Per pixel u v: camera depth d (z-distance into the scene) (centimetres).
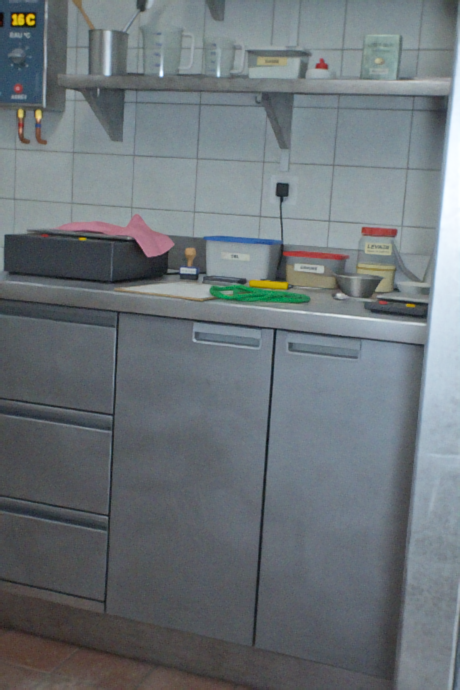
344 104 254.9
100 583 220.3
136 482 213.6
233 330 200.2
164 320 205.9
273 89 234.5
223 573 209.0
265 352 198.9
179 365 206.1
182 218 275.2
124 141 278.4
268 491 202.8
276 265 256.1
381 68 236.1
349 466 195.8
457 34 55.7
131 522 215.3
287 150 260.5
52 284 213.7
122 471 214.4
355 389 193.2
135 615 218.1
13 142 291.1
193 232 274.9
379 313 196.7
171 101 271.7
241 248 248.0
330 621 201.8
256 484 203.5
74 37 279.5
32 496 223.6
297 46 238.5
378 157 253.6
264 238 267.5
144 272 238.3
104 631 230.1
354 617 199.8
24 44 271.2
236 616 209.3
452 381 58.3
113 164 280.6
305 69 246.2
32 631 237.4
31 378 219.5
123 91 275.3
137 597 217.3
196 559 210.9
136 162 277.9
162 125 273.6
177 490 210.3
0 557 229.0
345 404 194.4
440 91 221.0
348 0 251.0
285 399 198.7
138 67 273.8
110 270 221.4
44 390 218.7
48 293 212.5
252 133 264.7
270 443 201.2
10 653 227.4
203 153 270.4
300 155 260.8
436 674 61.1
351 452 195.3
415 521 60.3
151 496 212.7
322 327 191.6
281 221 263.1
